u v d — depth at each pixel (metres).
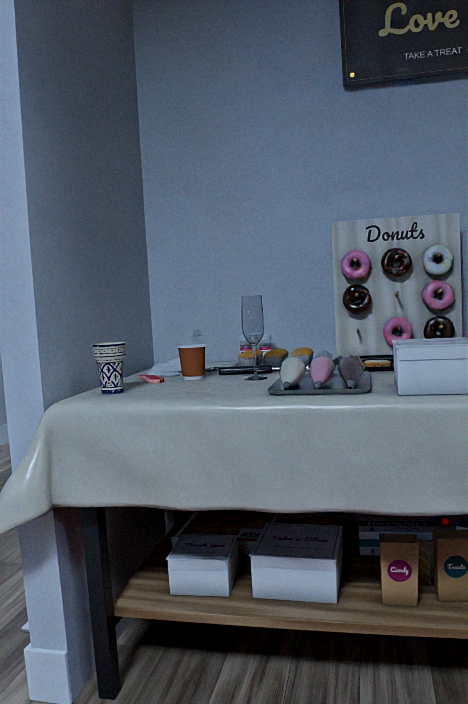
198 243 1.983
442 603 1.363
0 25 1.273
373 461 1.146
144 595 1.487
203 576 1.465
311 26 1.832
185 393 1.340
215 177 1.948
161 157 1.981
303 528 1.583
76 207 1.531
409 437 1.138
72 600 1.434
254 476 1.202
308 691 1.408
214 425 1.221
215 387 1.407
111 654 1.406
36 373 1.338
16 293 1.329
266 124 1.894
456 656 1.505
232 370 1.619
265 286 1.948
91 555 1.381
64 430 1.297
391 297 1.776
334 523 1.818
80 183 1.557
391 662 1.501
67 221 1.482
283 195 1.905
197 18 1.907
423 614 1.322
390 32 1.756
